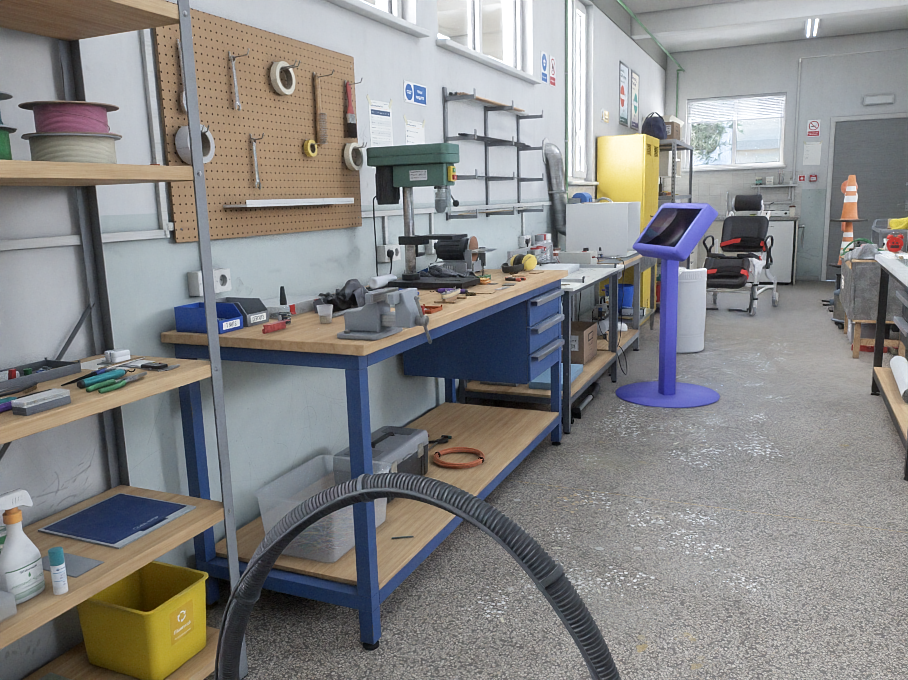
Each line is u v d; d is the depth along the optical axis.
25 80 1.830
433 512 2.653
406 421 3.791
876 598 2.349
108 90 2.052
